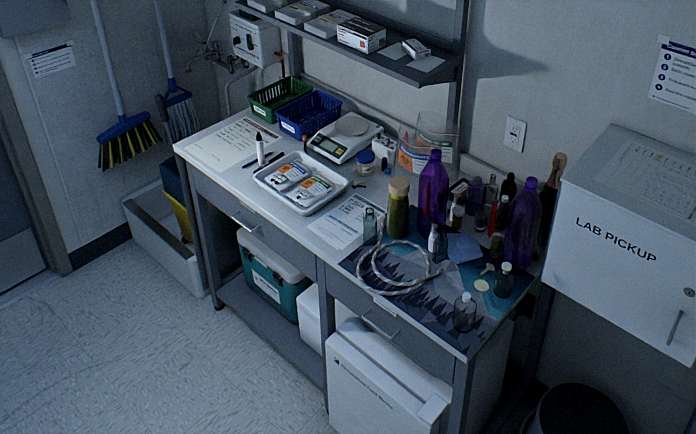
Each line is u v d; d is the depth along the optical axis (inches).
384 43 73.22
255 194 75.65
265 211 73.09
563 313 79.83
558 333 81.91
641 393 76.08
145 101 108.11
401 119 86.58
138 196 112.17
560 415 73.54
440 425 69.36
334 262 66.58
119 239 114.10
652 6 56.71
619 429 72.28
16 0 83.09
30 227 102.97
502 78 71.69
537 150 72.32
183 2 107.16
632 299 56.34
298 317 89.33
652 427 77.04
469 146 79.61
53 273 107.46
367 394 73.56
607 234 55.38
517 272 65.89
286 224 71.18
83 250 108.71
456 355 57.78
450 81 73.32
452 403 63.83
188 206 90.91
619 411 74.24
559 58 65.50
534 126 71.25
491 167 77.71
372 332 76.67
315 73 96.13
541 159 72.44
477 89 74.93
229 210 82.81
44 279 106.23
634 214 52.47
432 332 58.81
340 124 85.73
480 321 60.13
